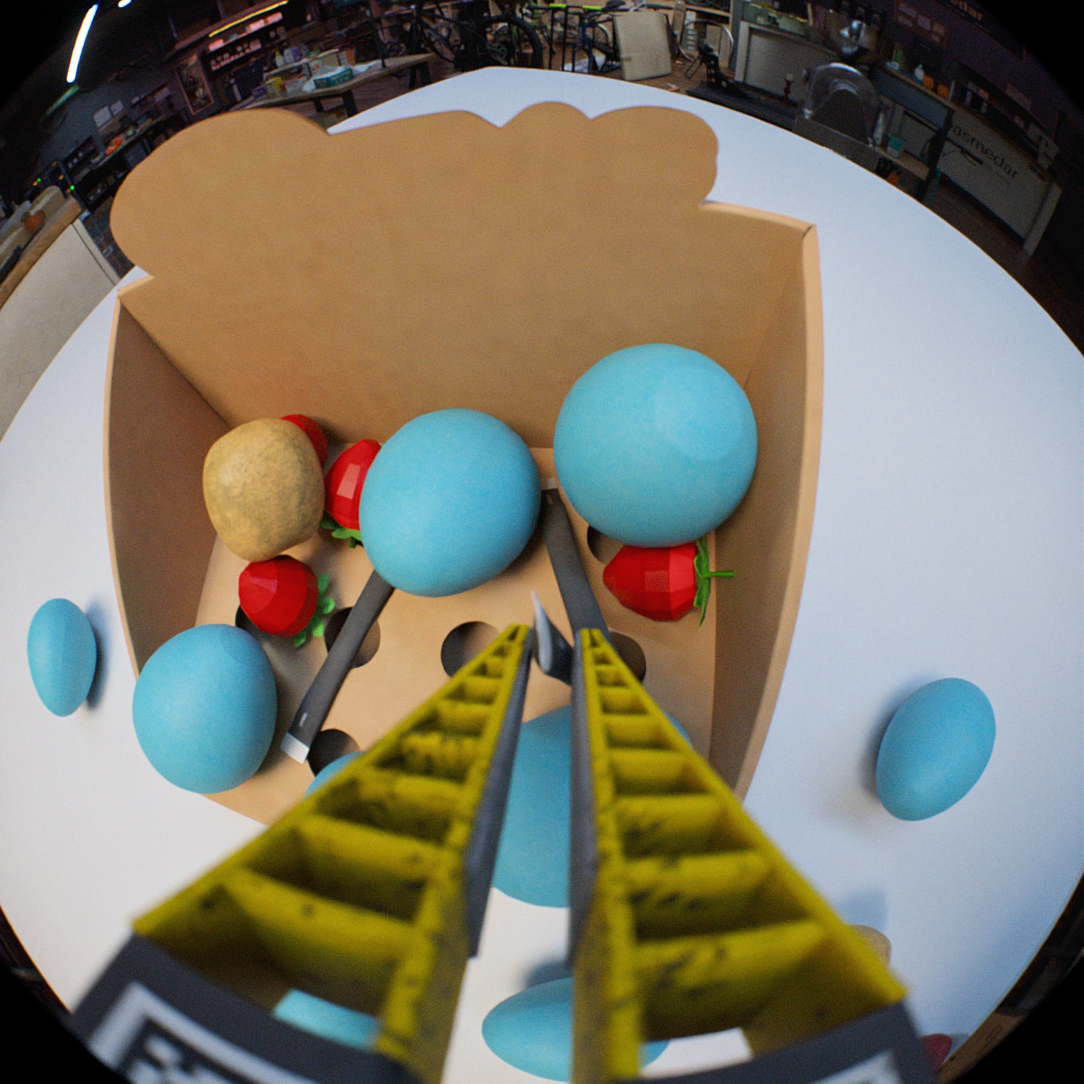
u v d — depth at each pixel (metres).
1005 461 0.222
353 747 0.190
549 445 0.200
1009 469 0.220
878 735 0.174
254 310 0.130
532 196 0.094
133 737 0.191
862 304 0.278
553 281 0.119
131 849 0.161
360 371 0.162
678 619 0.157
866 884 0.144
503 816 0.054
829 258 0.301
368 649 0.206
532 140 0.079
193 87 3.744
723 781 0.132
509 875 0.093
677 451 0.106
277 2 2.838
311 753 0.189
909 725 0.140
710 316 0.123
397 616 0.180
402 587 0.132
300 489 0.148
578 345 0.143
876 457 0.229
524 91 0.496
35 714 0.192
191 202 0.083
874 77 0.812
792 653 0.194
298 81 1.212
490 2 3.086
